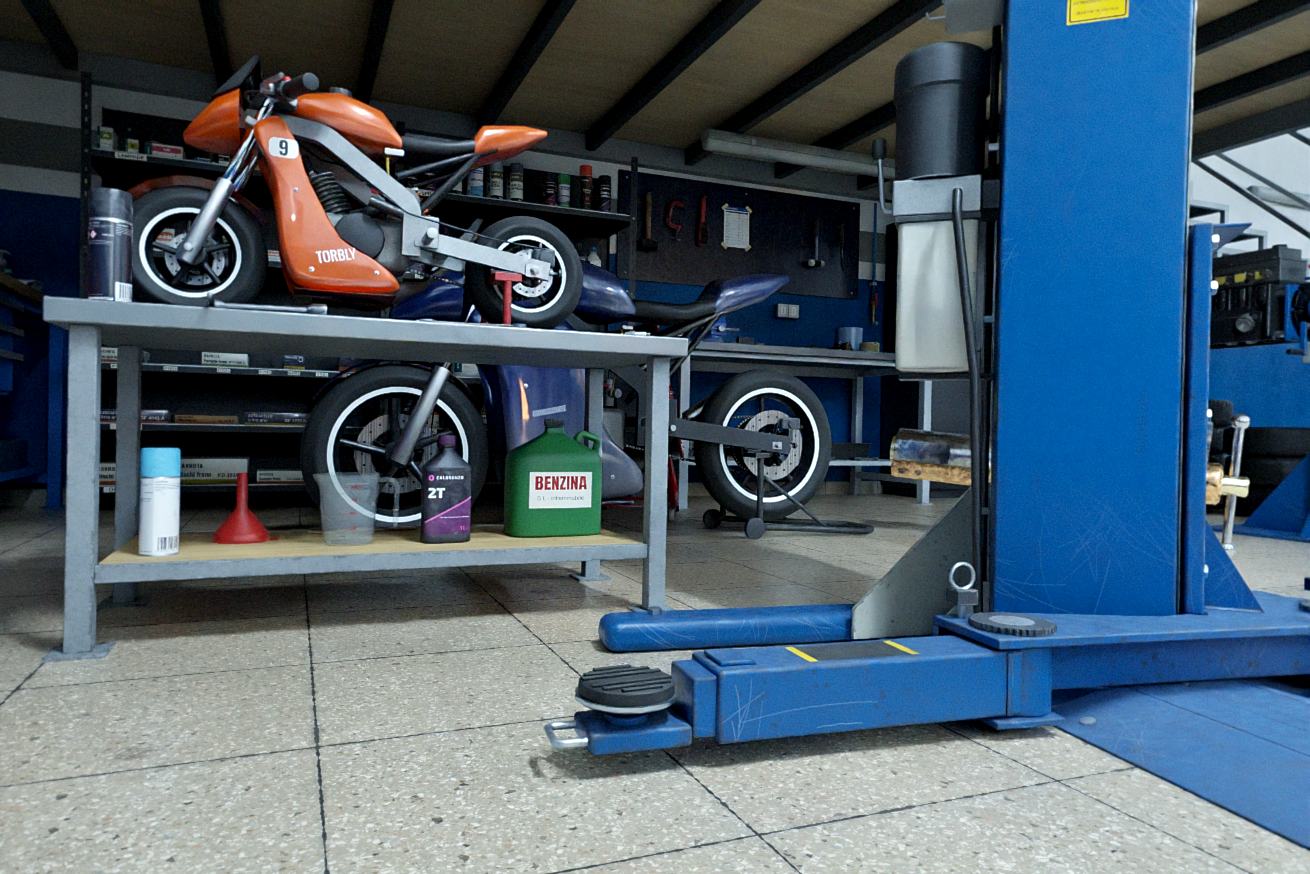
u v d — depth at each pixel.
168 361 4.089
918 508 4.636
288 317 1.572
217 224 1.791
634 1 3.313
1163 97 1.348
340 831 0.866
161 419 3.710
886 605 1.654
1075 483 1.387
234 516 1.814
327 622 1.754
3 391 3.176
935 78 1.523
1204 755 1.064
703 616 1.601
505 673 1.417
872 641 1.194
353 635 1.651
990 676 1.149
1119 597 1.367
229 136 1.754
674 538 3.175
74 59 3.833
